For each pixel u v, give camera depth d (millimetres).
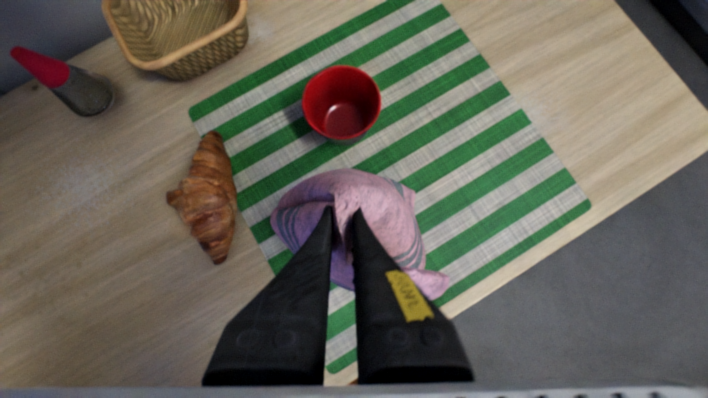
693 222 1183
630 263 1162
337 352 329
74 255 353
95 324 339
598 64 382
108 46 398
